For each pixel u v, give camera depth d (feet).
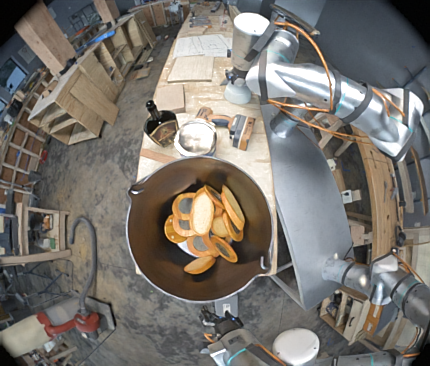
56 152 5.338
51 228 3.807
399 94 0.329
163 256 1.231
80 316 2.671
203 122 1.368
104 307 3.681
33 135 4.355
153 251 1.152
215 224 1.174
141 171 1.789
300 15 5.994
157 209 1.346
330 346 3.345
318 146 2.446
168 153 1.835
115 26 3.479
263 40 0.703
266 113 2.585
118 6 5.698
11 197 1.881
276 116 2.303
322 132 4.611
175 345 3.727
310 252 2.086
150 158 1.804
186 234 1.347
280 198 2.263
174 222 1.421
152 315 4.017
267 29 0.626
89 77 3.365
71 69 2.577
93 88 3.781
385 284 0.674
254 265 0.993
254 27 0.629
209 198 1.369
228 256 1.250
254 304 4.160
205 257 1.417
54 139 5.542
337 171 4.783
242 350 0.594
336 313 3.008
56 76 2.657
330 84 0.579
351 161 5.236
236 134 1.614
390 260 0.802
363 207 4.800
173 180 1.261
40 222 3.507
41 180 5.017
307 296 1.922
